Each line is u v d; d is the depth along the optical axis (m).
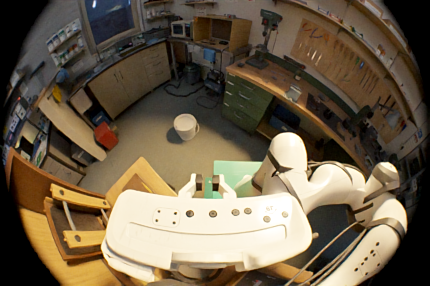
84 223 0.205
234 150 1.472
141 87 1.697
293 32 0.831
